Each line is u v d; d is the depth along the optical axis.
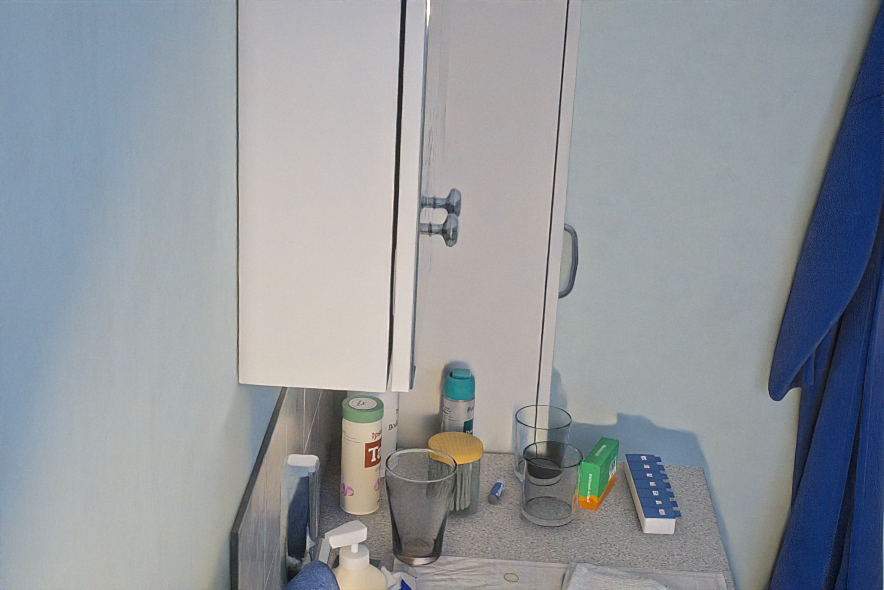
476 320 2.119
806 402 2.451
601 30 2.324
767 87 2.344
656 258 2.452
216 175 1.145
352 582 1.623
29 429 0.698
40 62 0.681
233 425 1.300
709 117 2.365
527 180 2.042
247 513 1.364
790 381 2.402
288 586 1.108
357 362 1.289
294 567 1.191
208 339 1.153
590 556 1.908
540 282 2.094
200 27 1.048
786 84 2.341
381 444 2.058
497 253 2.082
